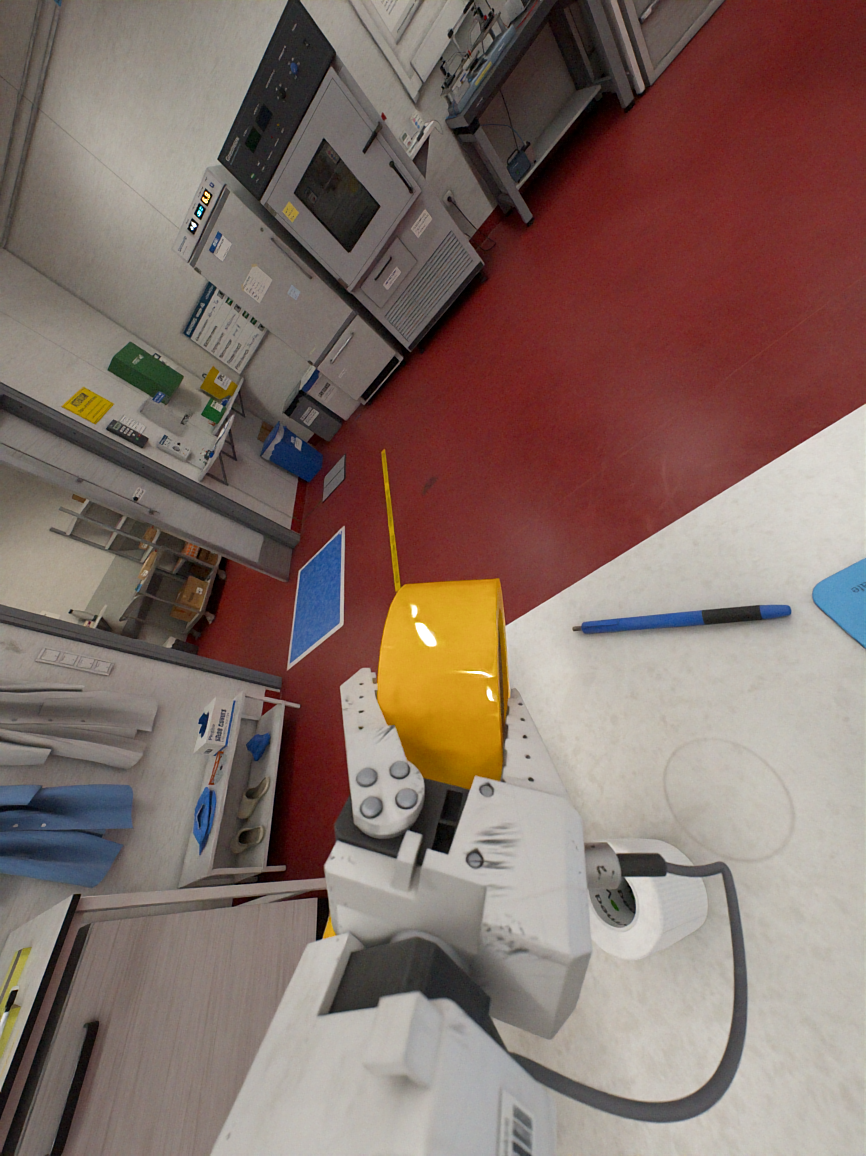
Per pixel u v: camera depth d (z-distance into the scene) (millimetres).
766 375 1228
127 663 2141
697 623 267
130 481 2900
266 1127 72
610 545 1367
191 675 2345
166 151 2902
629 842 201
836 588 228
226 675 2483
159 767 1985
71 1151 881
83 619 4220
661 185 2022
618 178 2353
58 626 1999
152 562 4604
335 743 2011
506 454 2004
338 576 2794
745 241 1499
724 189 1692
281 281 3037
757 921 199
